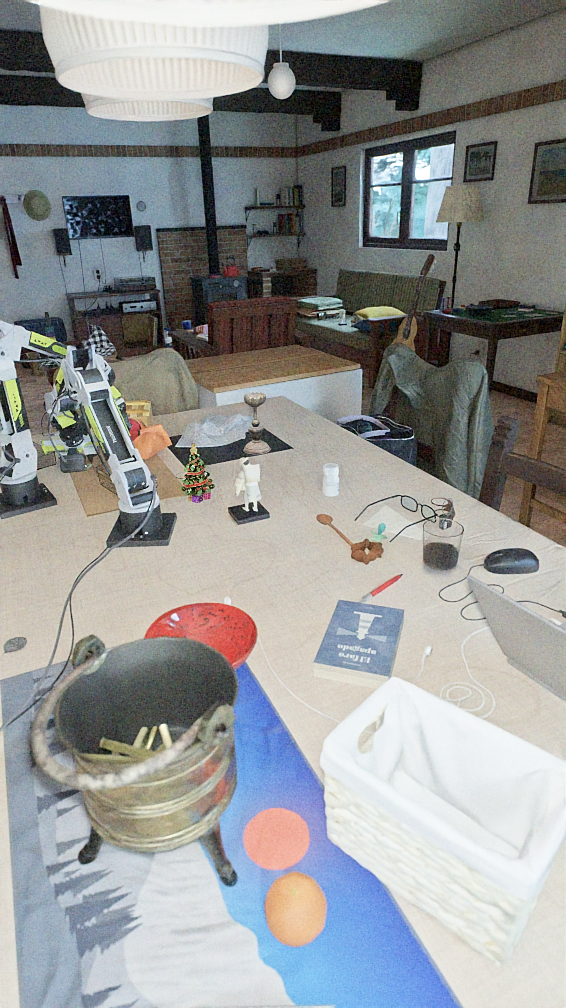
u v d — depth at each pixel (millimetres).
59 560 1326
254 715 892
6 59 4044
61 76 754
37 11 3673
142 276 7252
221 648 1014
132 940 618
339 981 579
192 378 2477
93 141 6524
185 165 6996
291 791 772
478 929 581
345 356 5752
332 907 641
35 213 6442
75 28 645
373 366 5342
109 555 1339
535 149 4371
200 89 861
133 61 846
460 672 962
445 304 5605
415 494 1575
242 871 680
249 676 969
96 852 689
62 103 5405
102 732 710
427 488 1605
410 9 3884
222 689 685
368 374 5924
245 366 2905
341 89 6279
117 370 2280
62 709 629
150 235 6933
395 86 5220
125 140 6647
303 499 1570
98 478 1735
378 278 6082
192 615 1038
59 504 1592
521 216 4627
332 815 682
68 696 648
